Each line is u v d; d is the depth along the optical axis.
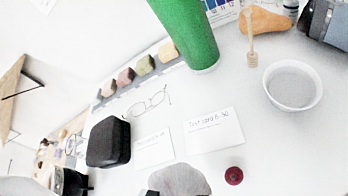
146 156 0.215
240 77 0.209
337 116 0.101
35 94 0.508
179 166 0.101
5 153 0.800
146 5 0.338
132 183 0.200
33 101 0.544
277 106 0.142
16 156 0.942
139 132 0.256
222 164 0.155
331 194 0.067
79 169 0.295
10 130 0.764
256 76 0.194
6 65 0.318
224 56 0.251
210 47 0.204
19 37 0.270
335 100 0.110
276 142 0.135
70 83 0.515
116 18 0.351
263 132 0.149
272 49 0.202
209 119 0.196
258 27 0.201
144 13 0.357
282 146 0.128
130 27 0.385
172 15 0.152
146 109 0.281
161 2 0.138
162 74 0.318
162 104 0.265
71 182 0.190
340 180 0.067
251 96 0.183
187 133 0.202
